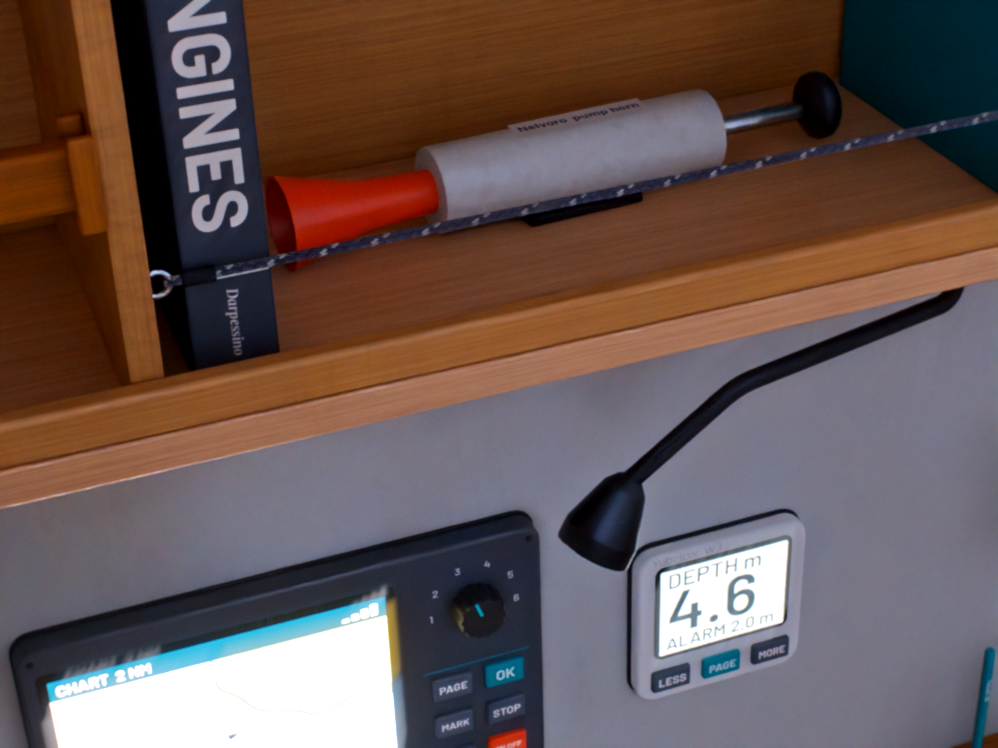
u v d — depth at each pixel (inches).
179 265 33.52
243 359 34.74
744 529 45.60
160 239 35.18
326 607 41.65
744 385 38.98
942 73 41.30
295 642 41.80
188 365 35.23
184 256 33.26
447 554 42.18
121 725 41.19
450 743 45.09
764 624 47.16
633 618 45.87
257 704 42.29
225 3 31.24
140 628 40.14
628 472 38.44
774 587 46.63
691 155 40.30
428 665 43.60
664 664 46.64
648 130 39.83
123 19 33.60
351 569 41.54
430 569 42.20
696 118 40.22
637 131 39.75
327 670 42.54
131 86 34.47
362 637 42.43
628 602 45.82
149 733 41.58
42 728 40.49
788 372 39.52
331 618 41.84
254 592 40.94
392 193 38.33
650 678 46.71
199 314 33.94
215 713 41.98
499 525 42.75
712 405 38.79
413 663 43.41
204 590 41.02
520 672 44.55
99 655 40.08
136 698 40.97
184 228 32.99
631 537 38.26
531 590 43.60
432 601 42.68
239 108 32.25
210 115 32.12
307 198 37.42
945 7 40.63
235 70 31.88
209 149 32.43
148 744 41.72
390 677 43.33
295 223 37.14
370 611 42.14
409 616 42.67
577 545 38.14
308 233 37.36
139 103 33.95
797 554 46.42
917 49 42.06
